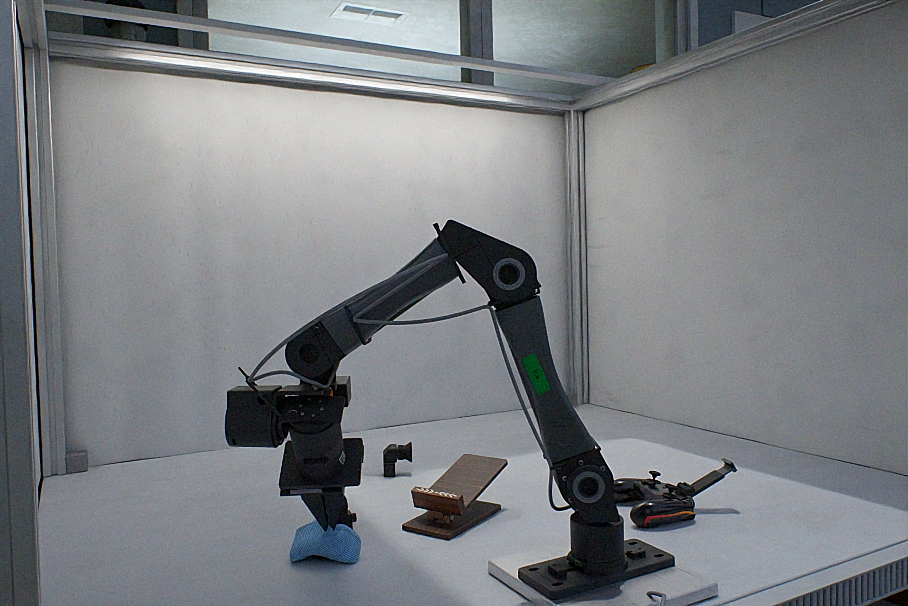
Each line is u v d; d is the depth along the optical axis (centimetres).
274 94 164.0
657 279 178.7
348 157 172.7
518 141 196.7
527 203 198.5
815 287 140.7
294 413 83.1
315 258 169.6
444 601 81.8
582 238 202.2
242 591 85.7
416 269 75.7
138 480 135.6
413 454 150.4
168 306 153.6
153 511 116.8
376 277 177.1
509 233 195.6
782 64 145.3
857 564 89.9
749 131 153.3
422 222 182.9
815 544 96.0
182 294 155.1
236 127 160.2
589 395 204.6
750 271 154.5
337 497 89.8
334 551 92.3
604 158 195.0
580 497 81.2
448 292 186.5
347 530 94.9
